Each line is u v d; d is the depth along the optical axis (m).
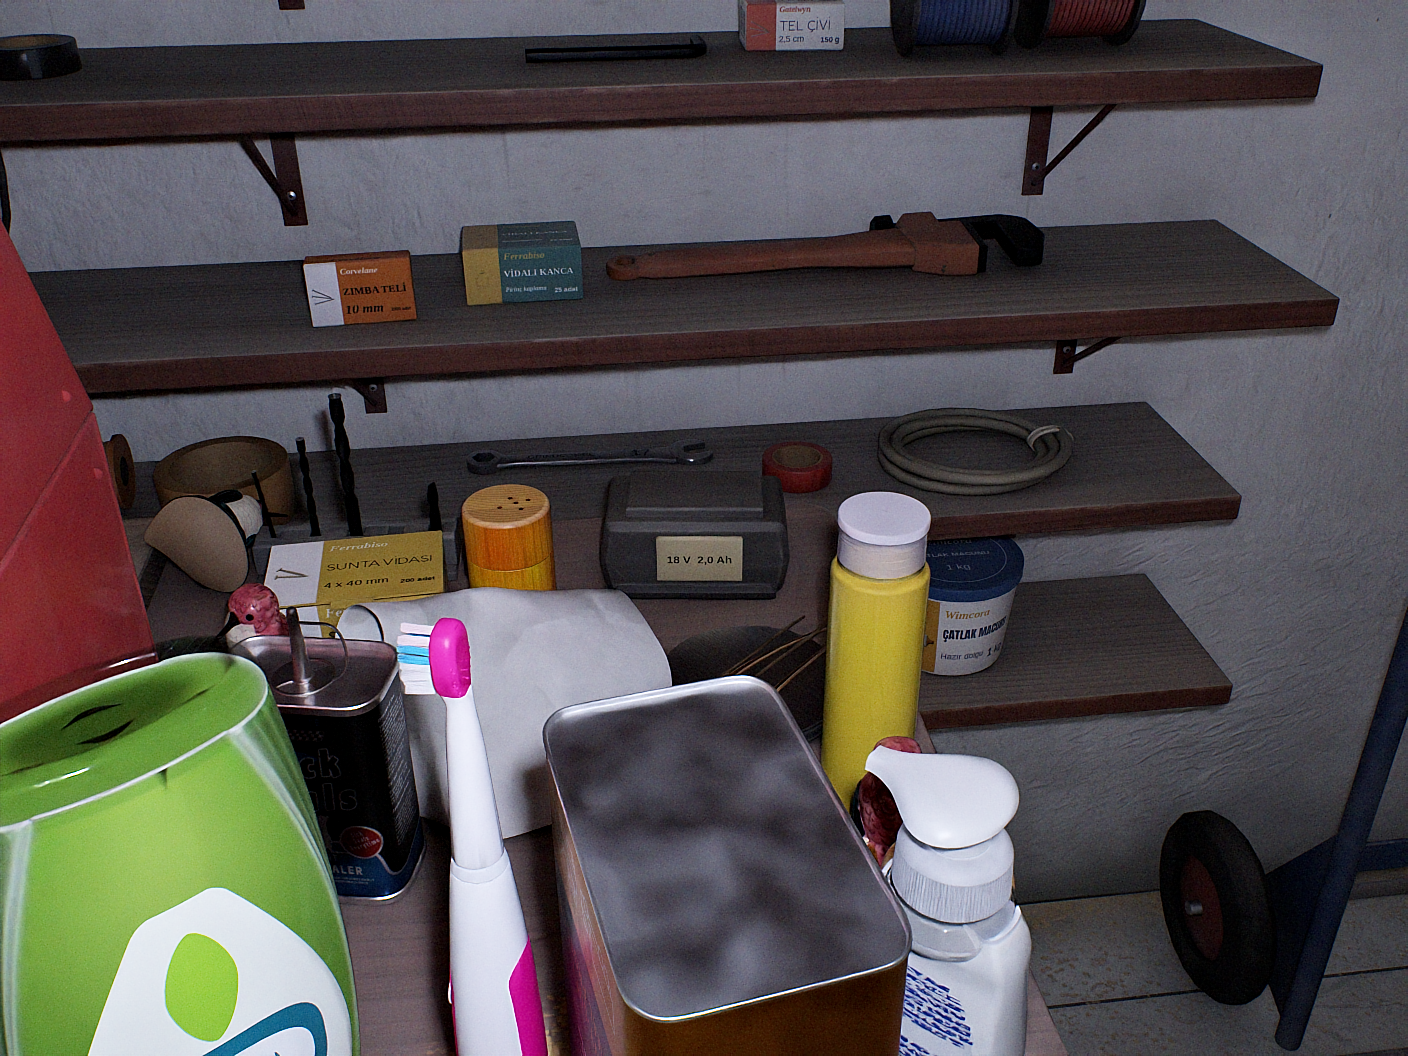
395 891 0.574
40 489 0.476
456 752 0.343
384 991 0.534
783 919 0.292
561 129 1.035
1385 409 1.264
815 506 0.883
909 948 0.283
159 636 0.753
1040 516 1.044
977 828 0.368
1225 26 1.063
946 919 0.382
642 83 0.841
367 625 0.613
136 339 0.906
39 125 0.801
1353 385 1.246
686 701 0.360
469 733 0.341
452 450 1.137
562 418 1.157
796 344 0.930
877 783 0.530
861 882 0.302
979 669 1.170
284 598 0.699
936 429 1.155
